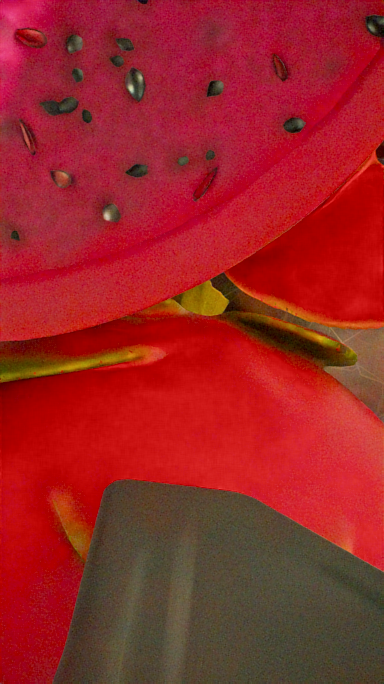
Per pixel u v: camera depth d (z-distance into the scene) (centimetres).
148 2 12.8
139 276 13.1
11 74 13.1
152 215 13.0
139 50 12.9
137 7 12.8
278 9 12.6
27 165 13.2
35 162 13.1
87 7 12.9
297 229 14.2
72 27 12.9
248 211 12.9
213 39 12.7
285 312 20.6
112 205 13.0
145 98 12.9
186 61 12.8
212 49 12.7
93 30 12.9
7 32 13.0
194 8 12.7
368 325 13.3
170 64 12.8
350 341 20.5
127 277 13.1
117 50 12.9
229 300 20.6
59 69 13.0
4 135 13.2
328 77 12.6
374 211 13.8
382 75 12.5
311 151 12.7
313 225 14.2
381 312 13.3
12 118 13.1
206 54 12.8
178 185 12.9
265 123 12.7
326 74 12.6
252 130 12.8
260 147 12.8
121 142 13.0
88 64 13.0
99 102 13.0
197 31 12.7
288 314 20.6
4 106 13.1
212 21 12.7
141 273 13.1
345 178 12.7
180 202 12.9
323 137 12.7
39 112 13.1
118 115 13.0
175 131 12.9
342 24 12.5
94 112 13.0
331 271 13.8
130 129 12.9
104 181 13.0
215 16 12.7
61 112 13.0
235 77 12.7
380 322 13.3
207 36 12.7
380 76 12.5
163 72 12.8
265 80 12.7
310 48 12.6
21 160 13.2
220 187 12.9
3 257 13.3
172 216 13.0
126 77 12.9
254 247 12.9
